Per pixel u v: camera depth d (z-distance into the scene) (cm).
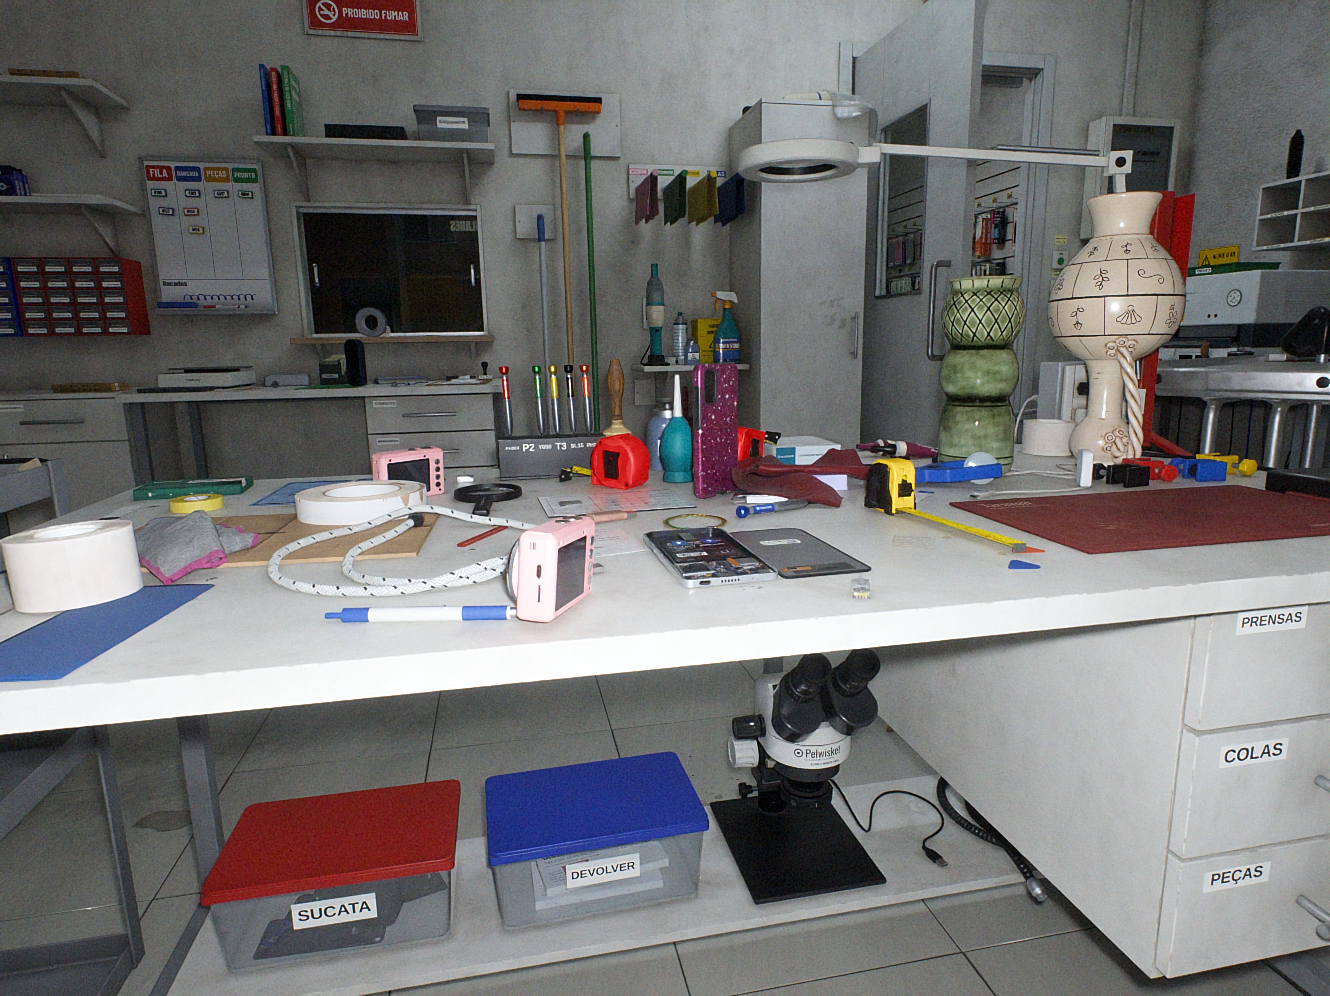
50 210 263.1
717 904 112.9
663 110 305.8
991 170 495.1
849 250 290.2
